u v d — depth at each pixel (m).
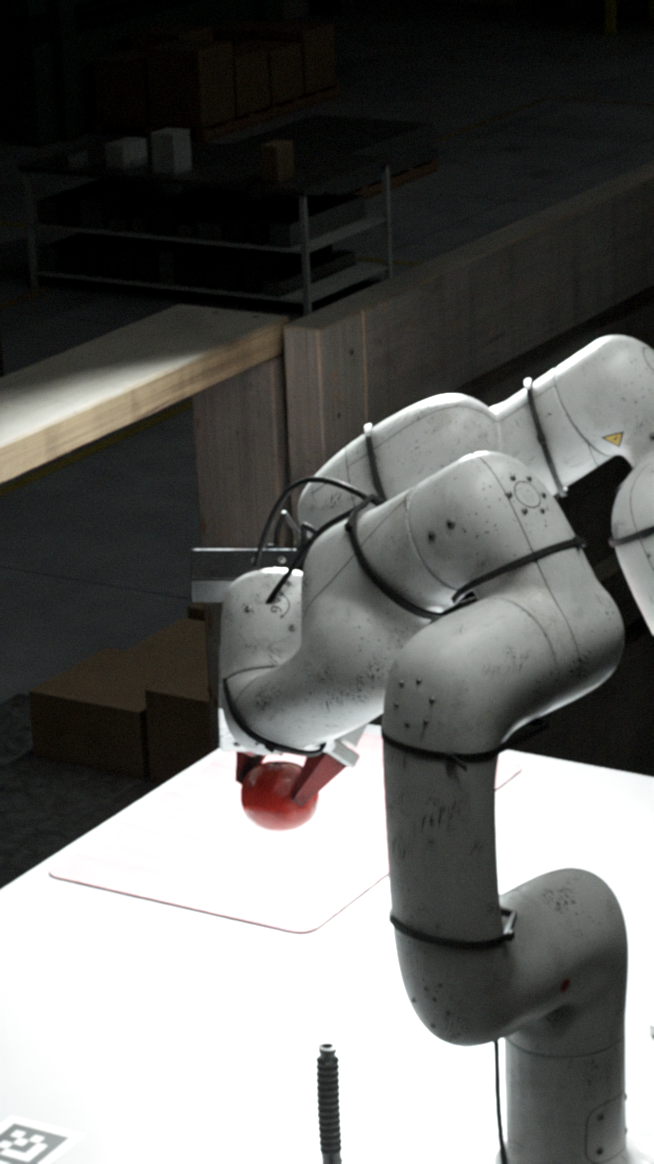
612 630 1.828
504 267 3.357
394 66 29.824
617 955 1.891
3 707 12.892
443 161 25.202
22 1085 2.264
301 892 2.562
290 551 2.123
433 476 1.859
